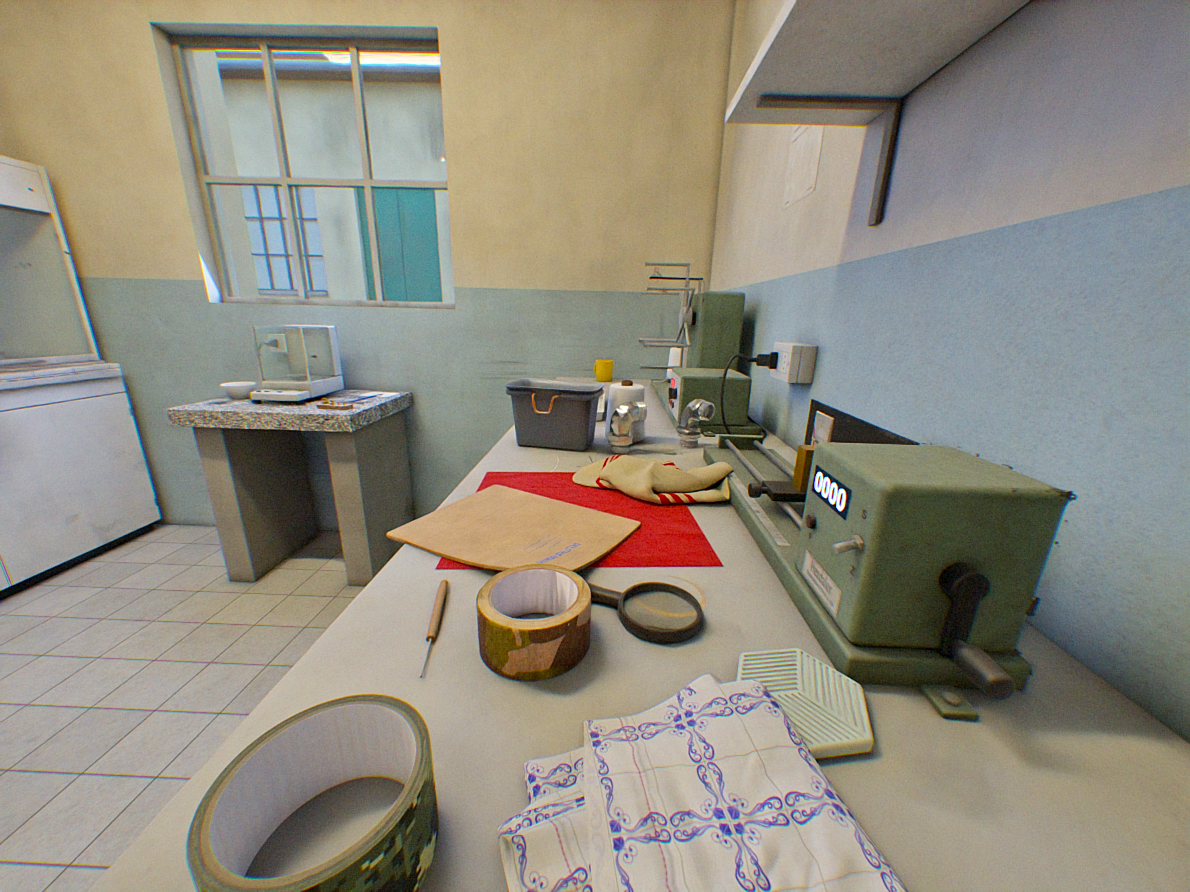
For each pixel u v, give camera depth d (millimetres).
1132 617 380
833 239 925
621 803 266
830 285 931
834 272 916
